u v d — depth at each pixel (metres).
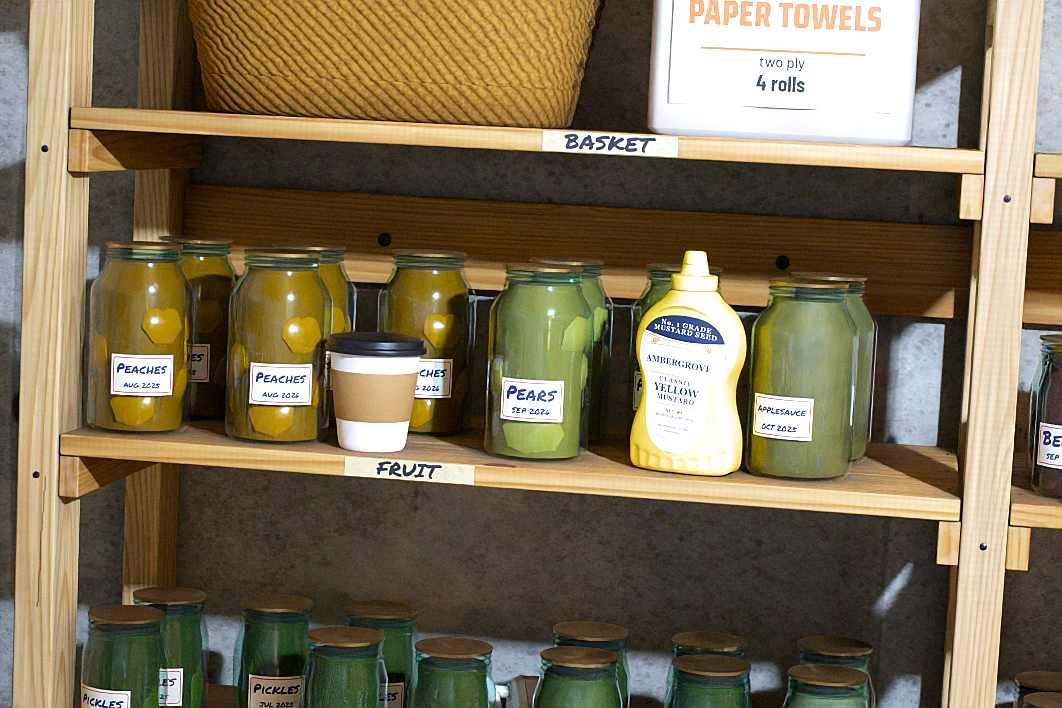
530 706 2.258
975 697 1.964
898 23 1.984
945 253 2.267
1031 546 2.302
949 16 2.268
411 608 2.238
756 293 2.302
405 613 2.214
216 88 2.114
